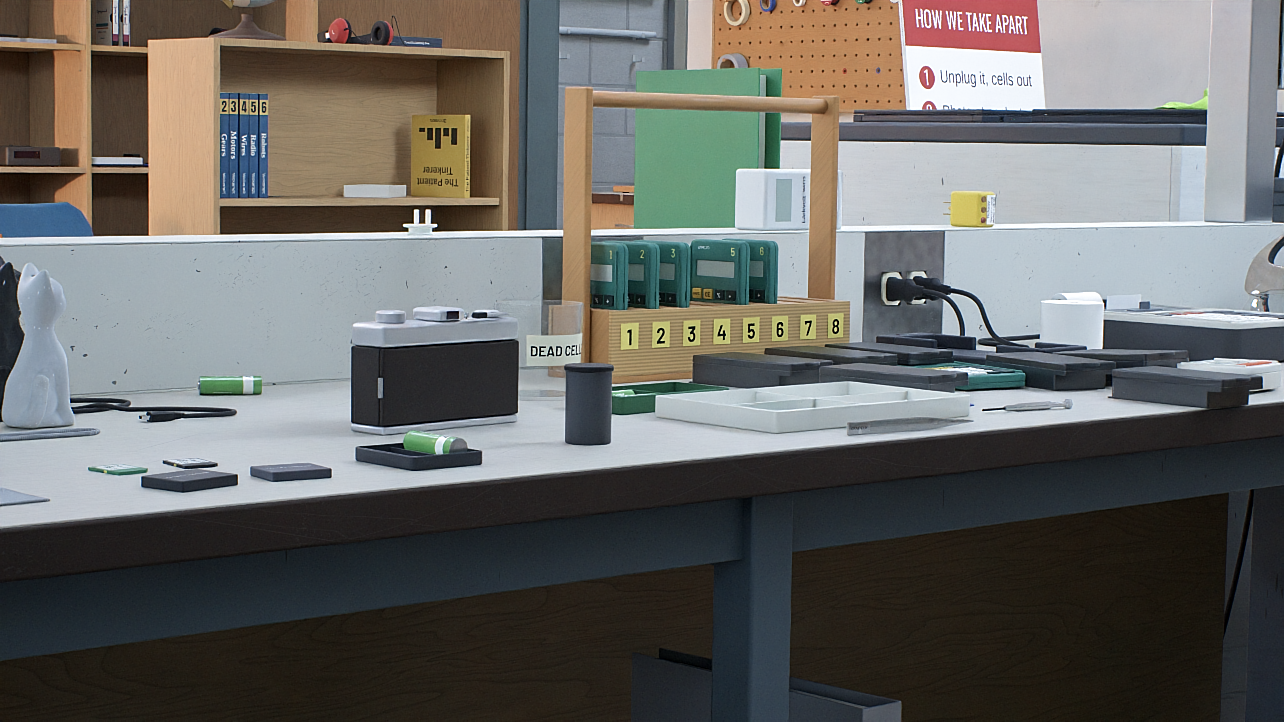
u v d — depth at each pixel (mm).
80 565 1316
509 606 2280
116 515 1330
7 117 8368
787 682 1725
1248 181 2963
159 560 1348
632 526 1630
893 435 1757
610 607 2363
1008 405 1925
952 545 2687
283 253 2038
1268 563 3131
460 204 6441
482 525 1495
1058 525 2806
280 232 6410
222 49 6174
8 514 1325
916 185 3527
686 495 1605
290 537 1403
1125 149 3251
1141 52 7304
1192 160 3202
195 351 1990
